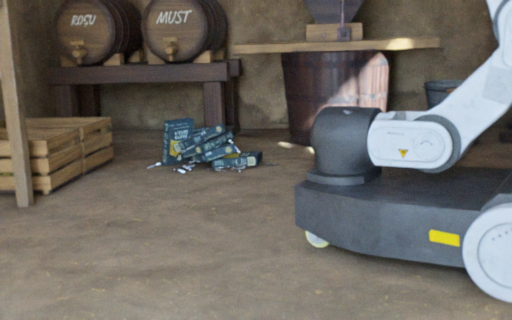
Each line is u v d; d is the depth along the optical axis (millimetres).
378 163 1718
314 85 3192
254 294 1519
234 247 1843
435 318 1364
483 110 1612
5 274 1703
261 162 2954
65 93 3532
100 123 2958
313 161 2934
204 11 3299
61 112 3554
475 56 3635
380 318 1373
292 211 2172
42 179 2498
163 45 3362
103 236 1985
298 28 3765
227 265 1708
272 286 1561
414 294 1486
